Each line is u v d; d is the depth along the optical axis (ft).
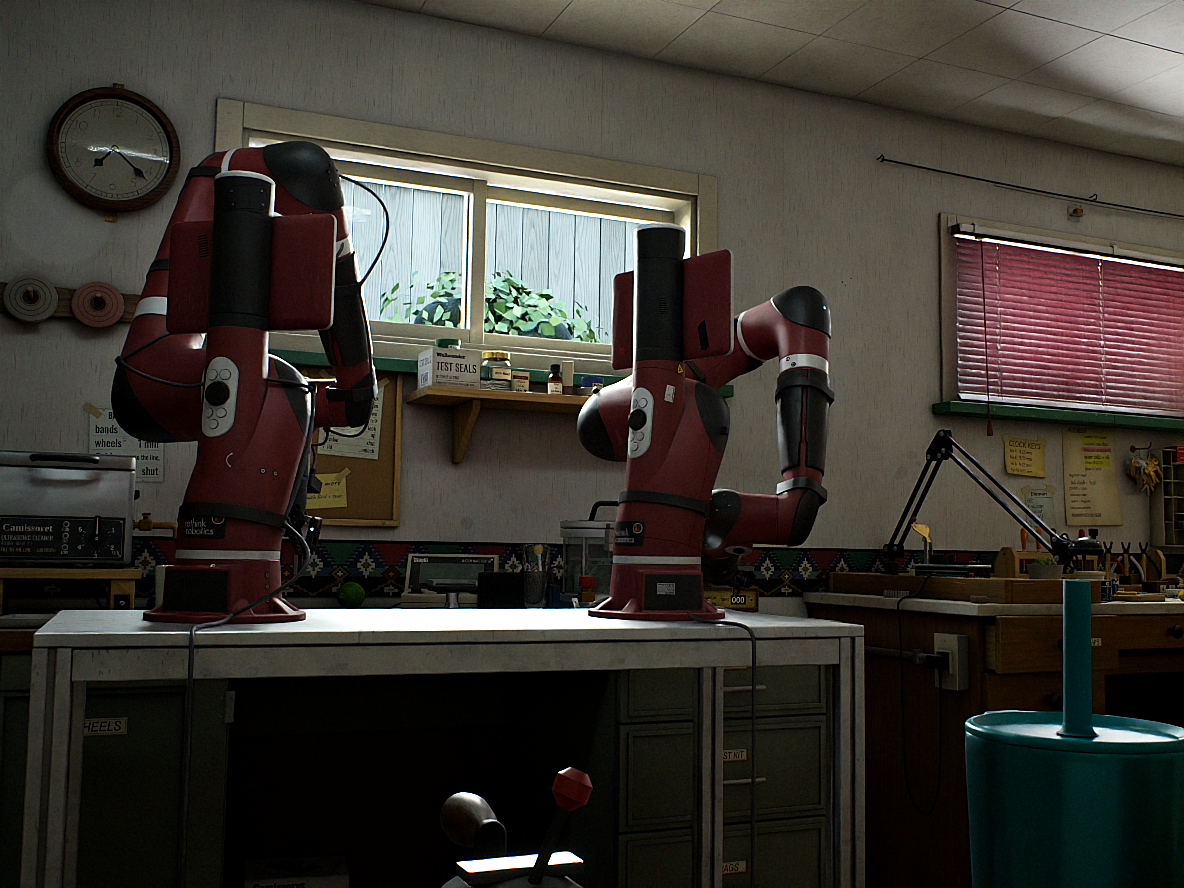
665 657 5.076
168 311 5.449
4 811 5.781
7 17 7.837
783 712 7.554
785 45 9.457
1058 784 1.368
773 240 10.132
